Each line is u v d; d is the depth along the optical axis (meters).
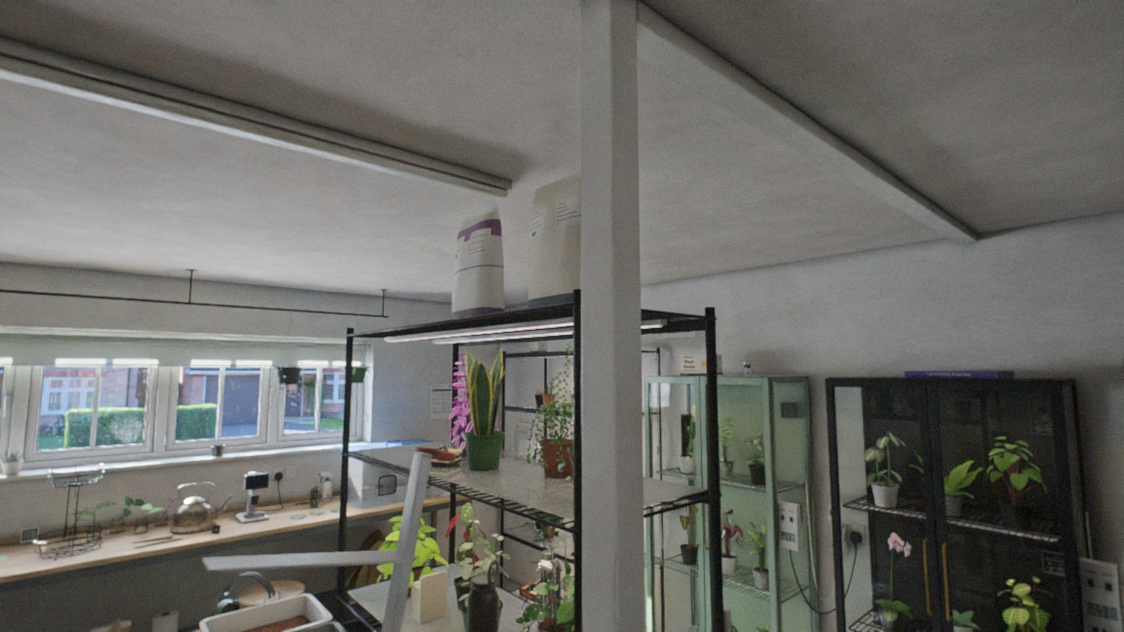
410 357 4.393
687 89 1.121
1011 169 1.567
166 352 3.403
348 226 2.191
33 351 3.001
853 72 1.056
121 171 1.579
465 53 0.993
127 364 3.270
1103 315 2.002
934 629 1.959
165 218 2.070
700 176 1.627
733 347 3.163
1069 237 2.087
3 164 1.522
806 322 2.847
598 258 0.783
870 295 2.618
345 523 1.785
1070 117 1.242
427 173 1.471
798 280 2.894
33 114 1.224
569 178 1.347
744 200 1.857
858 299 2.658
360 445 3.901
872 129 1.307
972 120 1.259
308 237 2.372
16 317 2.901
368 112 1.220
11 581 2.398
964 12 0.877
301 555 0.826
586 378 0.786
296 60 1.014
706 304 3.323
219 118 1.150
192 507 3.026
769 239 2.413
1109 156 1.469
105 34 0.933
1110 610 1.656
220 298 3.540
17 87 1.107
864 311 2.634
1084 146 1.404
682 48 0.916
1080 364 2.041
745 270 3.137
